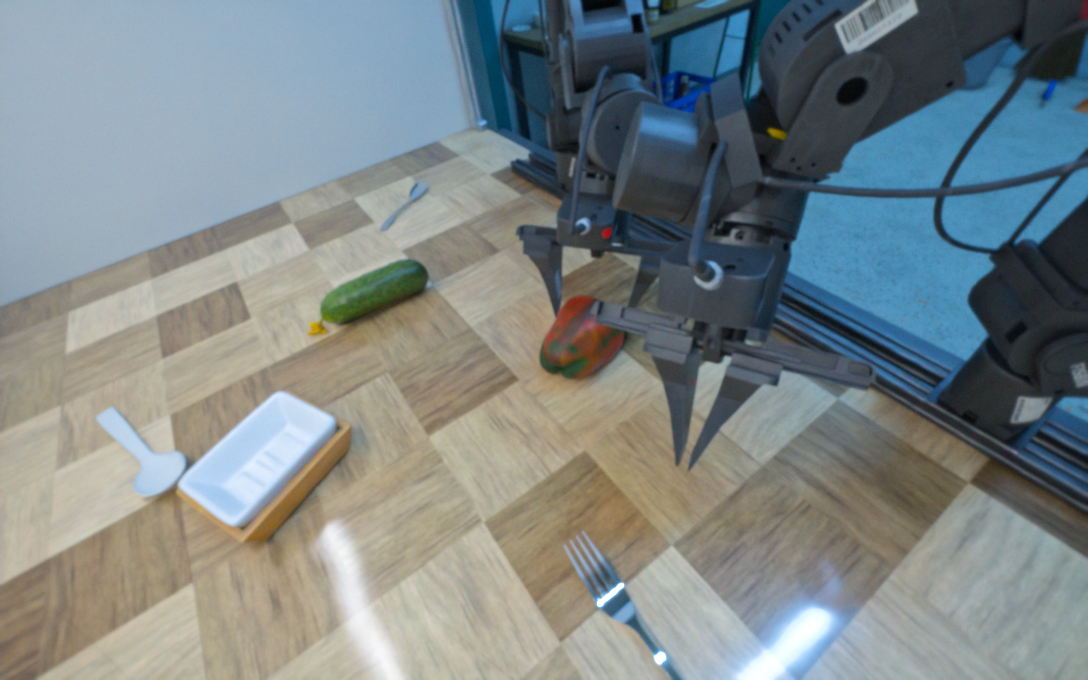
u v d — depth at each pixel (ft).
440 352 1.803
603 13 1.260
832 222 6.983
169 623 1.222
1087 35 9.005
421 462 1.474
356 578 1.249
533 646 1.097
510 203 2.530
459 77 3.082
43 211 2.277
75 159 2.244
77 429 1.733
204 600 1.253
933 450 1.318
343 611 1.196
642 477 1.358
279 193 2.835
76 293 2.384
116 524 1.441
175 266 2.460
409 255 2.289
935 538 1.162
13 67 1.985
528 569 1.217
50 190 2.252
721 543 1.209
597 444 1.449
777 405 1.475
